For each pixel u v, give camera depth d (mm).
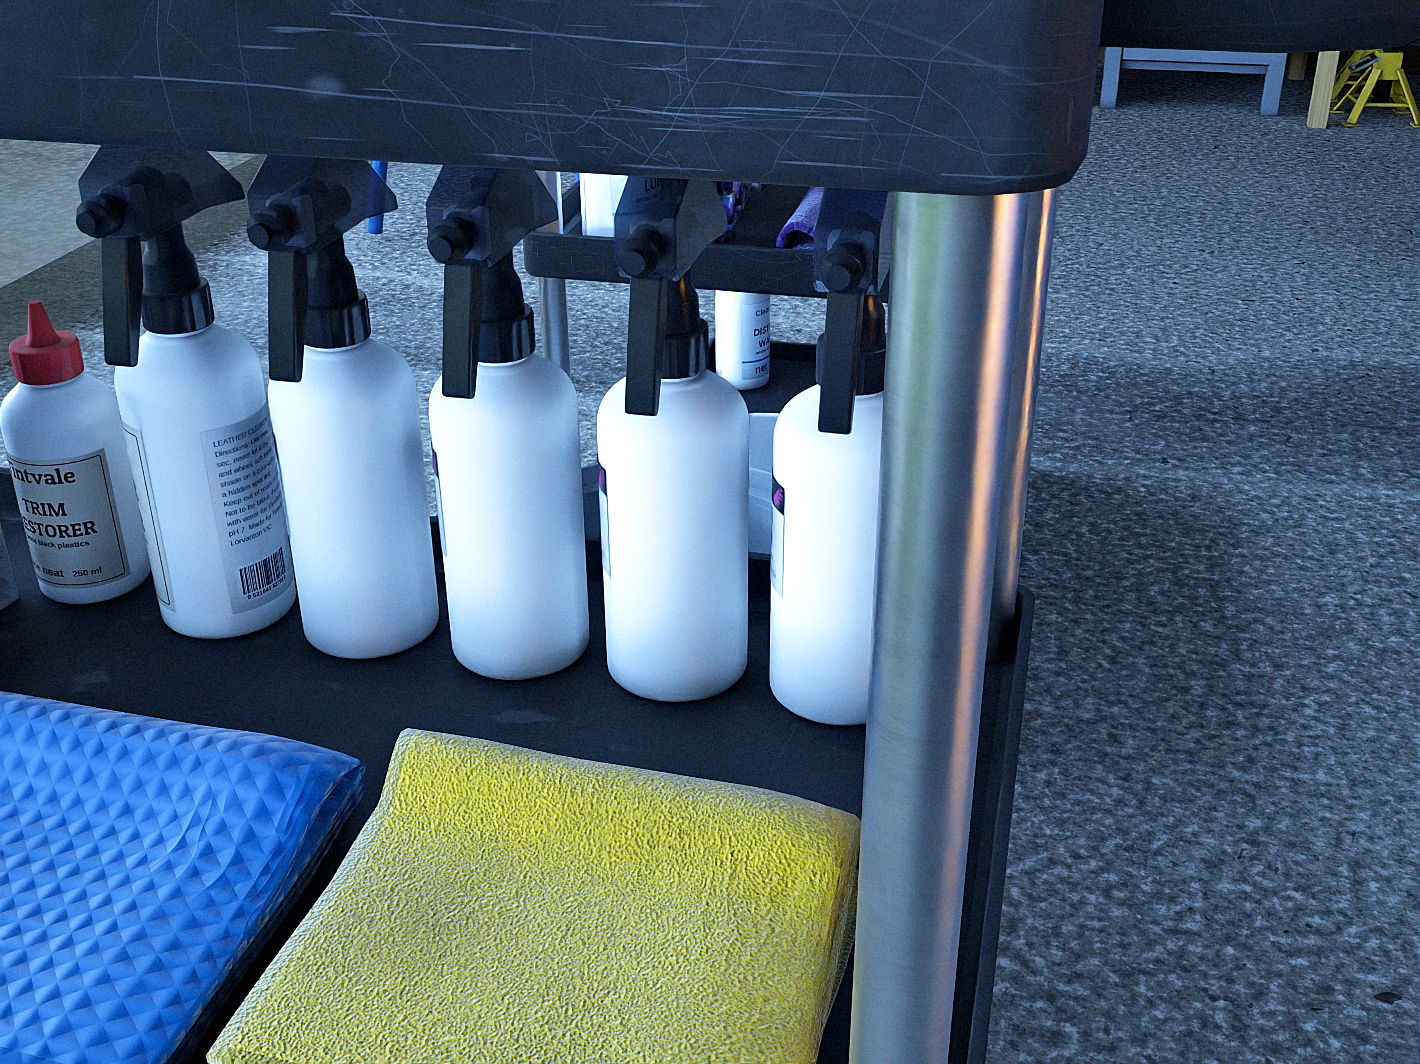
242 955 586
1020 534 760
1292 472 2097
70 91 296
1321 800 1471
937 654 319
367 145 287
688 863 593
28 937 579
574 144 276
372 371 737
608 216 1353
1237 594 1812
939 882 349
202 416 754
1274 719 1589
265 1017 529
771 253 1295
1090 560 1887
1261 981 1264
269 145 293
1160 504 2017
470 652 775
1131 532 1950
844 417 641
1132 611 1781
